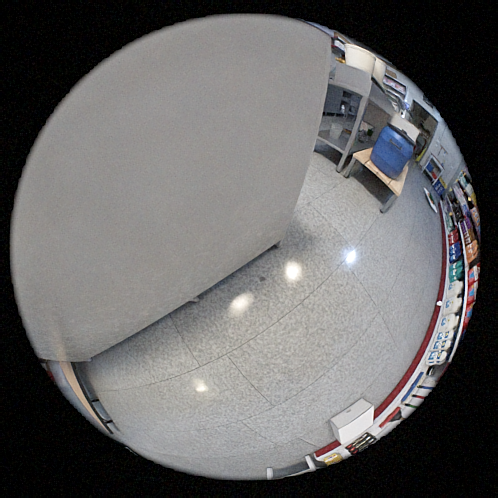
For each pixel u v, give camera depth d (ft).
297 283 2.203
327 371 1.520
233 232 1.165
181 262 1.036
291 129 0.607
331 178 3.203
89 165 0.220
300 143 0.737
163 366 1.667
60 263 0.286
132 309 1.071
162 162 0.423
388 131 1.340
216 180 0.659
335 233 2.528
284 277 2.259
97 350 1.199
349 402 1.052
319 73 0.279
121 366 1.529
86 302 0.559
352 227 2.565
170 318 2.051
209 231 0.960
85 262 0.428
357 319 1.829
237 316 2.051
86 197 0.282
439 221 2.505
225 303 2.142
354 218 2.656
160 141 0.352
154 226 0.631
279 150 0.710
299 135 0.671
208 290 2.238
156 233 0.673
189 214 0.729
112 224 0.449
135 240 0.605
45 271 0.194
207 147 0.485
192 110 0.319
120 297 0.823
